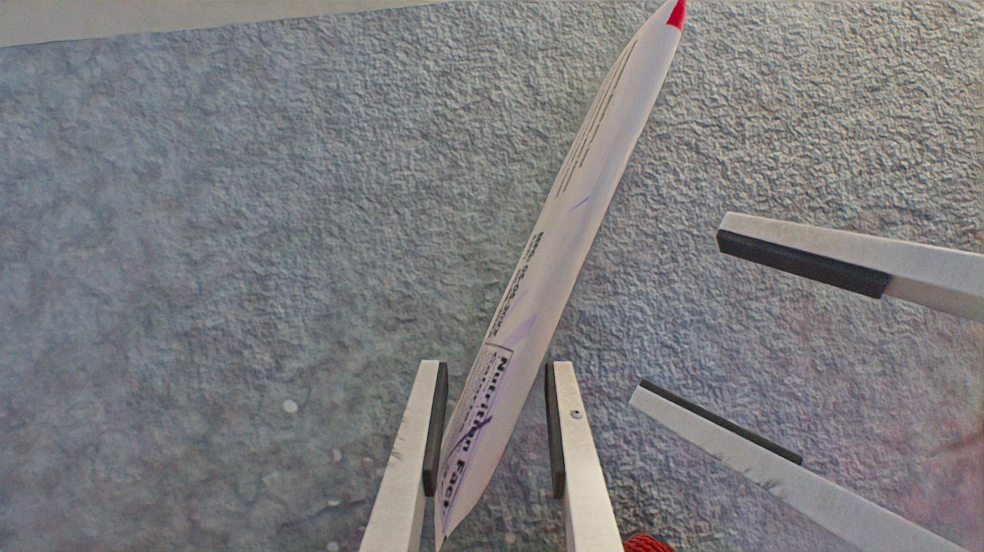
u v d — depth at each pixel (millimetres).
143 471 145
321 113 161
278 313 153
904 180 182
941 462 173
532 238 138
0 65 151
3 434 142
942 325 178
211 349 150
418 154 163
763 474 96
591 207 123
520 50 170
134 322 149
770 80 180
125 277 150
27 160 150
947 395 176
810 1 184
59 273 148
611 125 126
